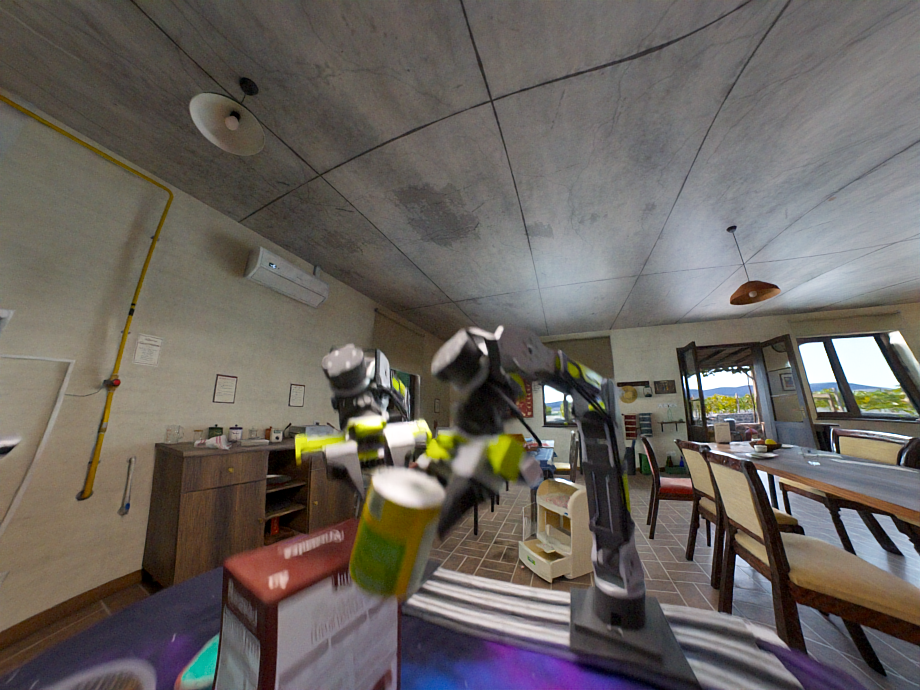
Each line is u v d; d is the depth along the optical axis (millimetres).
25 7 899
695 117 1191
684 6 829
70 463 1165
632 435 4582
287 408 2507
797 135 1228
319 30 921
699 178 1577
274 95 1165
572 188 1827
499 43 980
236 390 2072
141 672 316
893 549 1614
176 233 1687
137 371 1461
